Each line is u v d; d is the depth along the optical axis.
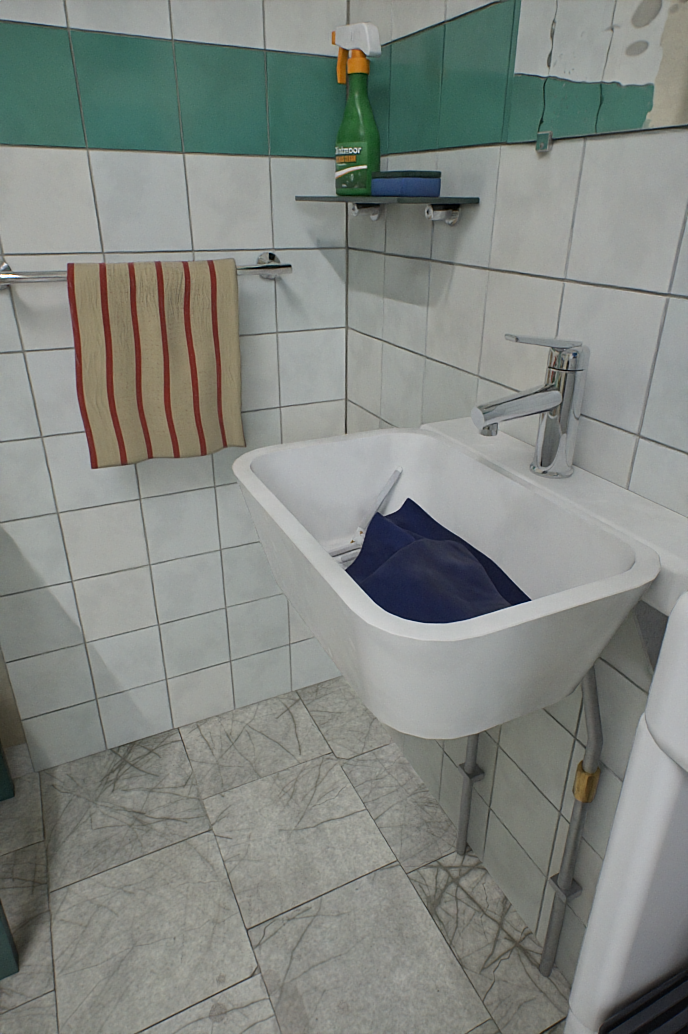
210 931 1.137
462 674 0.531
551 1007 1.037
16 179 1.009
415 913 1.166
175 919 1.155
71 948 1.111
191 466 1.314
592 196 0.733
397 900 1.187
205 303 1.117
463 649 0.508
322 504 0.906
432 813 1.353
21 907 1.174
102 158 1.046
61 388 1.152
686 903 0.410
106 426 1.125
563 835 1.002
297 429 1.386
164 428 1.171
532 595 0.747
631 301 0.711
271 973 1.077
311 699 1.655
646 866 0.366
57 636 1.334
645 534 0.650
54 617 1.315
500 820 1.164
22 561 1.242
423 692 0.547
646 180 0.670
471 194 0.917
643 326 0.704
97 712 1.447
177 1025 1.011
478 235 0.920
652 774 0.344
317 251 1.254
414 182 0.903
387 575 0.722
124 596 1.364
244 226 1.179
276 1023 1.013
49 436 1.178
